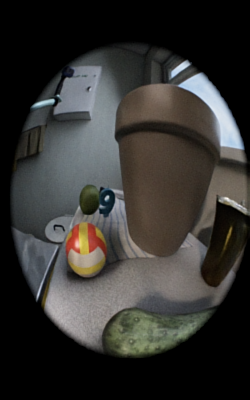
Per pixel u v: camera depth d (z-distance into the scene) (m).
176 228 0.127
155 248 0.151
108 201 0.258
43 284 0.073
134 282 0.114
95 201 0.244
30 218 0.607
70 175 0.725
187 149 0.084
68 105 0.446
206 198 0.238
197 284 0.097
